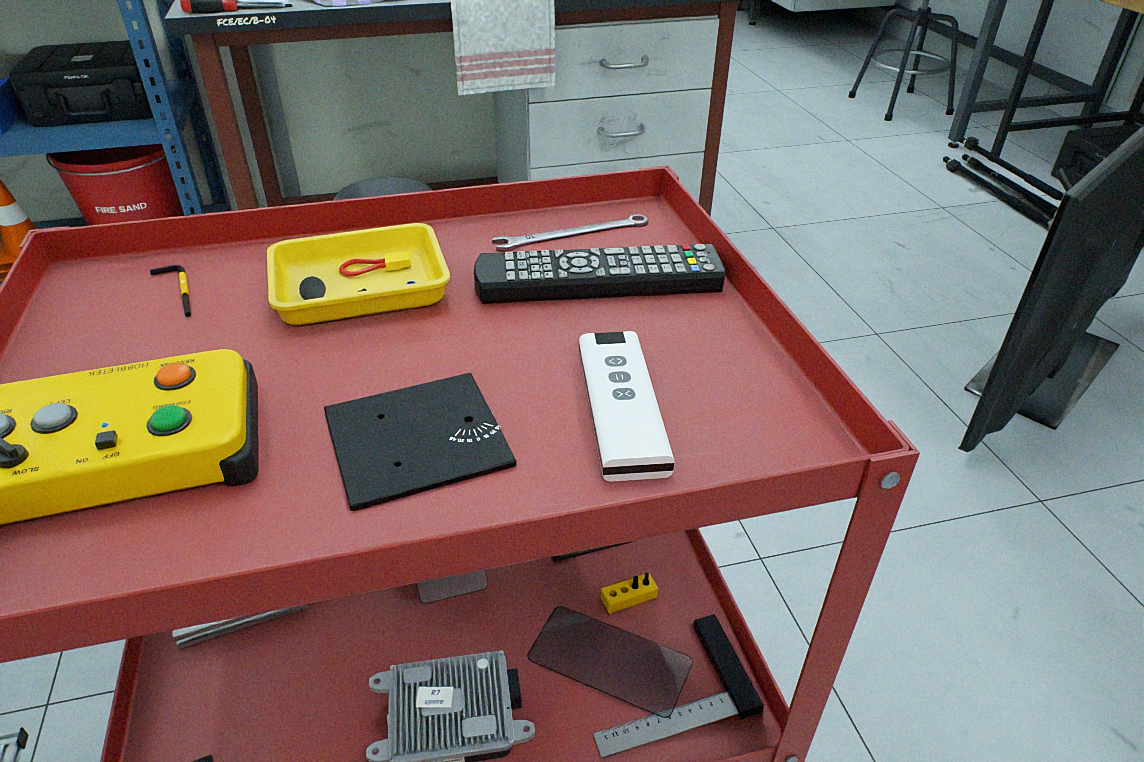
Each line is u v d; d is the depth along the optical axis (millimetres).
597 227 731
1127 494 1603
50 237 673
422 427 511
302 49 2128
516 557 431
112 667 1298
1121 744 1197
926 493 1605
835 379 525
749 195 2693
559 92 1781
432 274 661
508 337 599
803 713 620
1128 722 1225
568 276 630
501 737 661
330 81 2192
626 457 470
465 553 419
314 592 409
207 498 469
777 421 524
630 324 613
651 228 738
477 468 482
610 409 504
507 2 1603
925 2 3129
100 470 444
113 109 1825
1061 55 3262
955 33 3133
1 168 2125
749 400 541
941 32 3780
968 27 3731
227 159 1708
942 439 1732
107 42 1925
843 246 2413
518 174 2020
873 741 1201
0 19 1928
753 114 3301
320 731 696
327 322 615
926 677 1284
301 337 599
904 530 1528
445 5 1584
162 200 1978
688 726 695
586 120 1835
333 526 452
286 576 398
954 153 2978
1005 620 1369
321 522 455
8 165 2124
